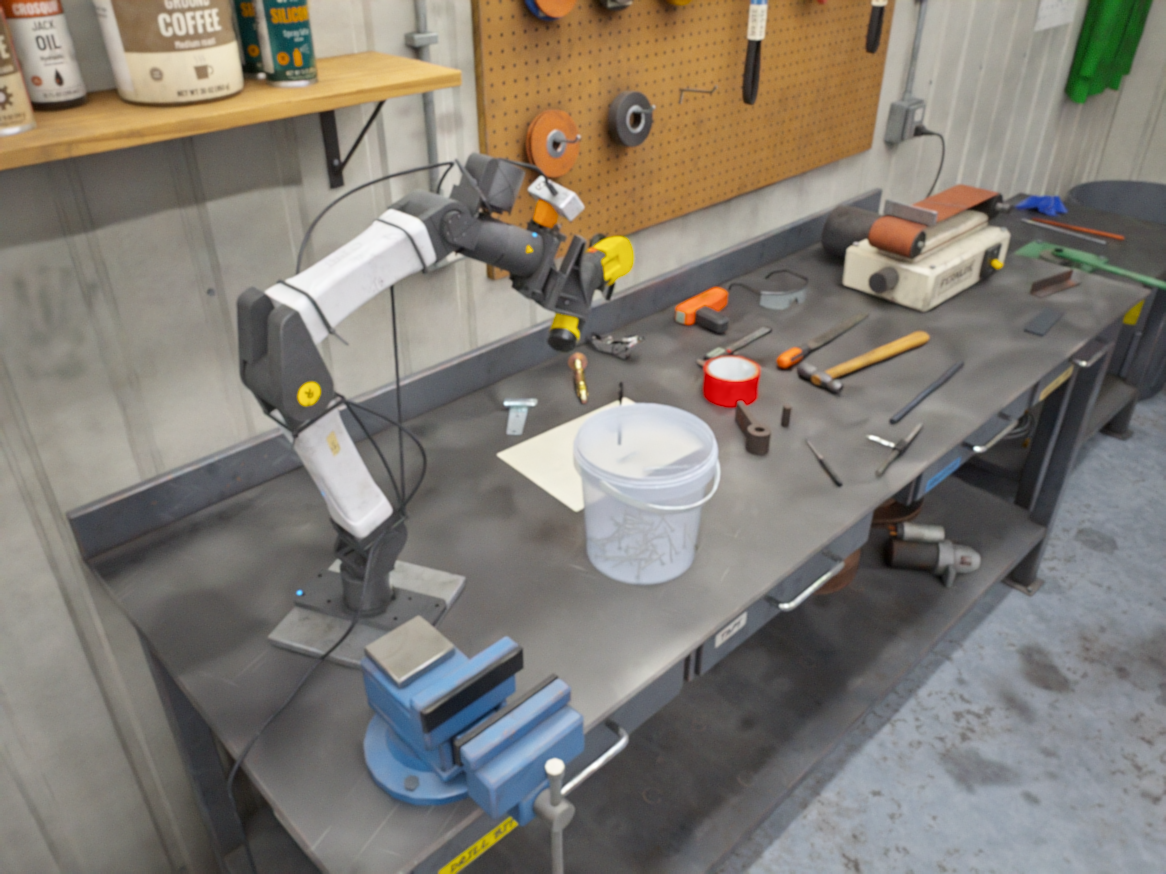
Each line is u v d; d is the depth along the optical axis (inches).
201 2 40.55
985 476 121.18
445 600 48.18
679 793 70.26
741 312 80.82
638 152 72.18
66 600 54.35
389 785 39.10
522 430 64.27
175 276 51.34
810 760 72.79
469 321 68.36
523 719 34.54
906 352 74.20
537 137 62.95
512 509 56.47
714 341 75.99
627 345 71.36
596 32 64.53
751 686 79.30
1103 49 122.74
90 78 44.70
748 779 71.31
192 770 60.84
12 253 45.25
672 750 73.64
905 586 90.11
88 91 44.85
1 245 44.78
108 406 51.52
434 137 58.35
